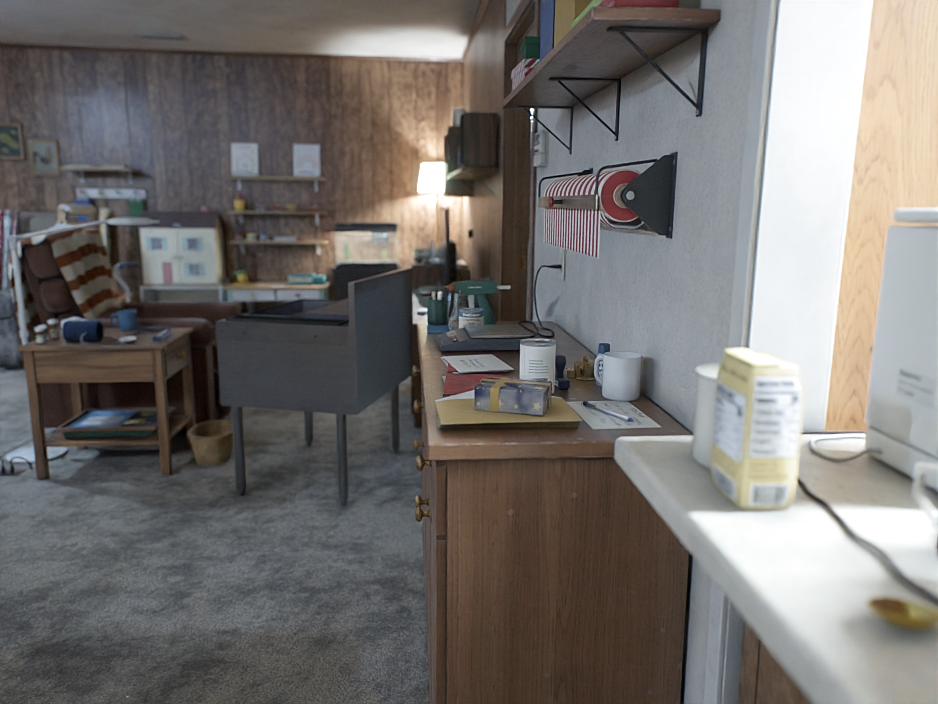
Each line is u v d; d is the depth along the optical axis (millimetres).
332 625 2286
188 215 6246
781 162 1078
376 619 2319
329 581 2547
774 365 833
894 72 1117
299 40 5746
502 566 1330
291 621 2306
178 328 3835
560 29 1763
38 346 3346
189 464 3670
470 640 1353
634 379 1533
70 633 2251
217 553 2749
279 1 4644
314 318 3154
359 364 3048
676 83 1424
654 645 1384
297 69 6302
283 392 3109
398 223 6612
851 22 1048
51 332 3487
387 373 3392
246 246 6547
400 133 6466
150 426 3534
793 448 842
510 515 1312
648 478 978
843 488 932
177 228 6168
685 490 919
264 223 6521
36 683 2025
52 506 3172
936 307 903
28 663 2110
